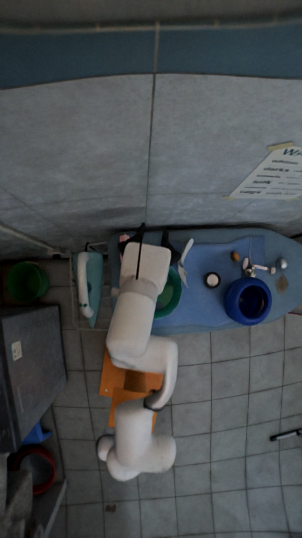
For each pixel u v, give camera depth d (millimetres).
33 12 168
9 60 192
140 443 490
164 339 507
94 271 915
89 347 1773
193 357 1788
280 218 925
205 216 871
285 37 189
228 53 200
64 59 196
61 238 1083
